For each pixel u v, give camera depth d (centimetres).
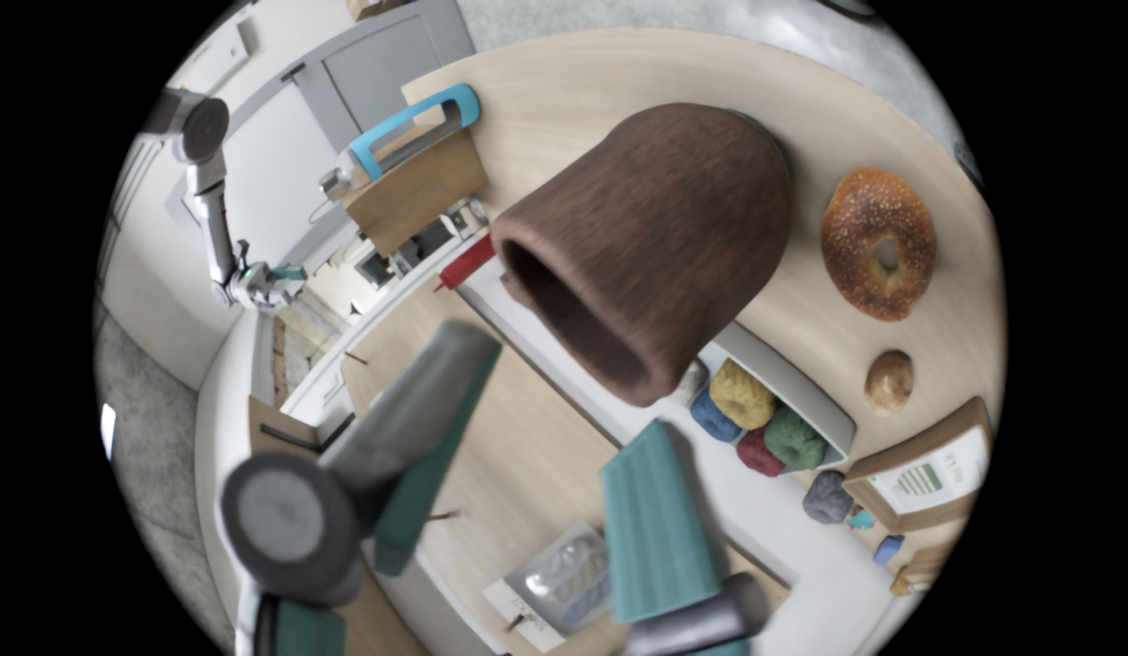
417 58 96.8
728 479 37.4
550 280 17.0
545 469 44.1
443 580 36.8
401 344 65.3
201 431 79.4
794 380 21.3
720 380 26.8
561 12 65.2
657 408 47.0
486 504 42.6
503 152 37.4
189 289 80.0
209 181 14.6
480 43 104.3
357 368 64.9
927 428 7.2
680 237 8.2
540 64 19.7
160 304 55.7
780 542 28.1
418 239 200.2
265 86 47.2
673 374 7.3
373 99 98.9
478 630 30.4
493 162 41.9
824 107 6.8
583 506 39.7
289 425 49.8
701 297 8.2
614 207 8.3
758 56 7.6
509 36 90.7
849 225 8.9
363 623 23.4
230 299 28.2
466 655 26.9
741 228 8.6
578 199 8.6
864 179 6.7
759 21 27.0
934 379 6.4
